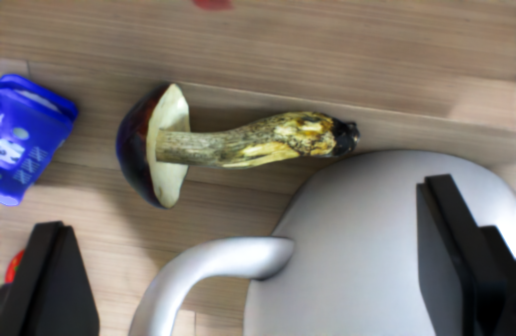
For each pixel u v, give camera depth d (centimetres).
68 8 20.5
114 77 22.3
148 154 20.4
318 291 20.0
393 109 22.0
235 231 27.7
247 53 21.0
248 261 20.7
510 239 20.6
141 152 20.1
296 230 21.9
